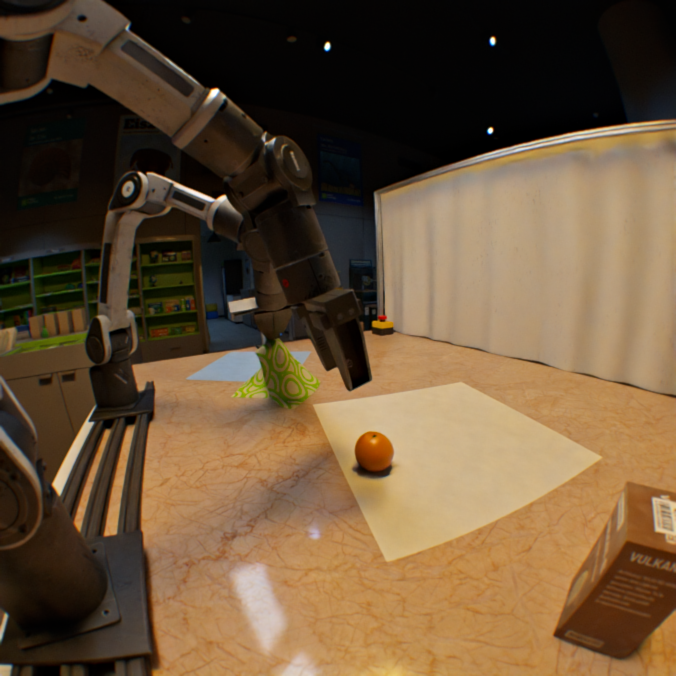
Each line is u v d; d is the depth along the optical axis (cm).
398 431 44.7
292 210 24.2
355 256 601.5
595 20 127.5
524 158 65.9
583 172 52.3
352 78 363.8
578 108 323.1
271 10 205.7
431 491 30.2
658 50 86.6
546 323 72.4
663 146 31.4
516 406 49.4
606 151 45.2
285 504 29.3
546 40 197.5
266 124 449.8
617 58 133.5
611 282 53.3
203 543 22.9
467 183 84.9
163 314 393.1
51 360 118.7
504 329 82.6
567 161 55.0
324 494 31.0
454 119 474.7
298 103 436.4
